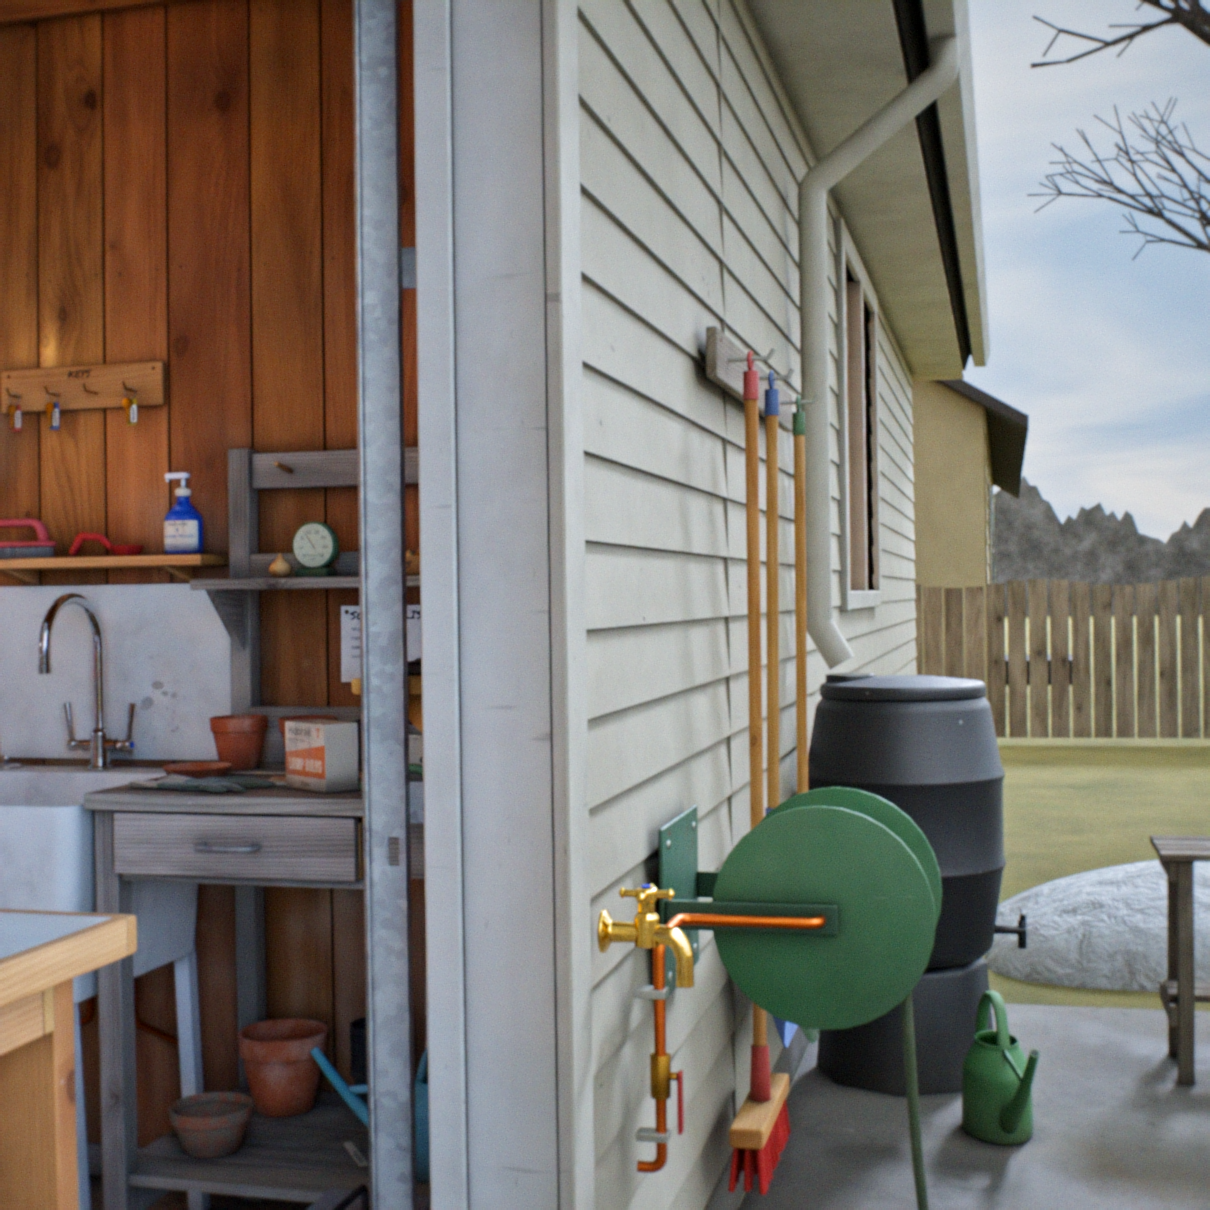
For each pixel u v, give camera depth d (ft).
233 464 10.350
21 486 10.944
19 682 10.927
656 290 8.242
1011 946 16.375
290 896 10.465
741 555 10.682
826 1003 7.662
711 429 9.648
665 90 8.544
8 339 10.966
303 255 10.426
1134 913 16.091
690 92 9.157
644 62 8.038
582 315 6.777
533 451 6.009
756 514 9.517
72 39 10.838
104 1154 8.767
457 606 6.070
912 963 7.562
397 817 6.365
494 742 6.050
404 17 10.253
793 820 7.697
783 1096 9.811
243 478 10.333
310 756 8.664
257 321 10.507
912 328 25.866
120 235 10.751
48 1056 5.572
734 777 10.318
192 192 10.619
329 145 10.382
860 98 13.729
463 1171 6.055
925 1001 12.438
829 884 7.656
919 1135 7.690
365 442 6.381
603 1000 6.978
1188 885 12.463
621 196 7.482
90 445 10.810
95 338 10.799
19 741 10.929
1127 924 15.976
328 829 8.370
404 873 6.358
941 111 14.886
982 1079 11.289
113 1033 8.749
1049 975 15.876
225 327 10.563
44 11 10.820
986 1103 11.257
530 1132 6.022
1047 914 16.575
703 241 9.591
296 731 8.768
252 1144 9.253
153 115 10.689
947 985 12.475
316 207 10.403
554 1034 5.997
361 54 6.382
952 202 18.409
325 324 10.392
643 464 7.819
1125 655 39.853
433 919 6.077
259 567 10.308
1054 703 40.274
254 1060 9.672
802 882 7.688
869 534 21.566
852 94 13.616
